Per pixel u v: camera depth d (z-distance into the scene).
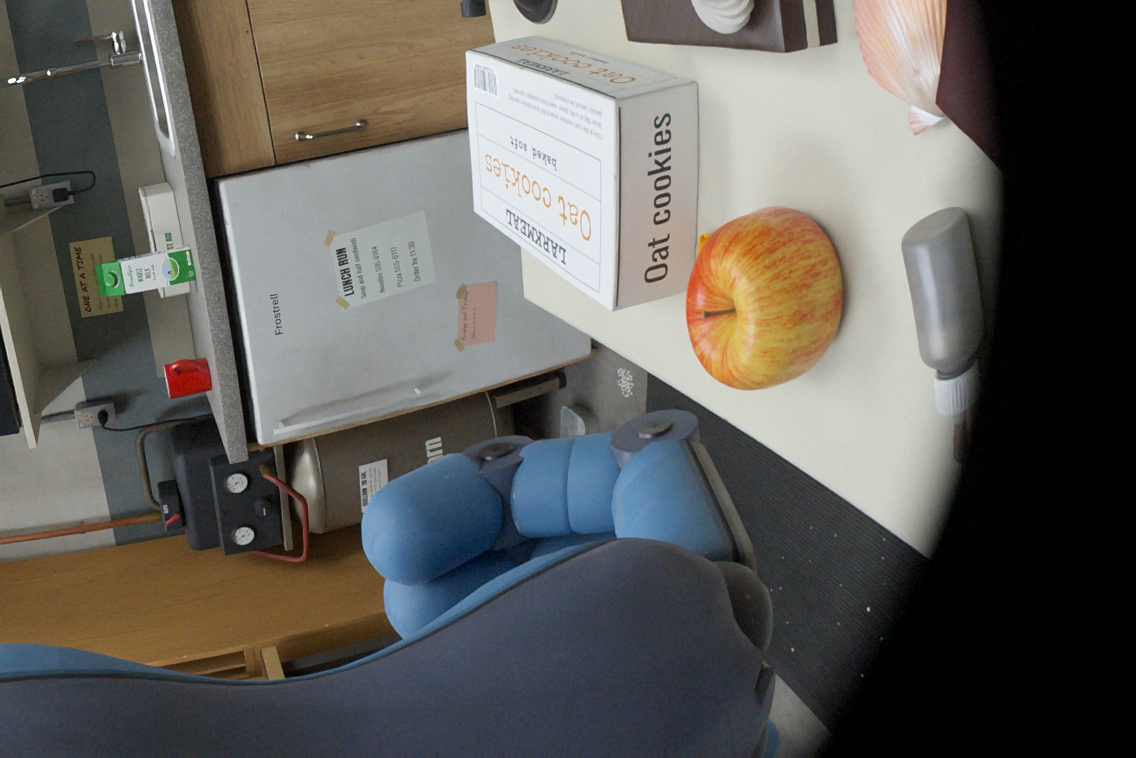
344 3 1.629
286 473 1.983
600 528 0.085
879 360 0.208
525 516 0.092
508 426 1.913
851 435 0.225
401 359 1.682
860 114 0.213
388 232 1.647
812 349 0.231
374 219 1.645
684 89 0.334
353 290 1.666
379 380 1.690
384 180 1.634
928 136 0.172
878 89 0.199
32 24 2.216
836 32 0.219
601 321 0.474
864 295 0.219
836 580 0.774
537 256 0.449
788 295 0.230
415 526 0.094
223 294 1.678
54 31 2.216
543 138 0.419
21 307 2.195
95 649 1.891
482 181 0.517
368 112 1.657
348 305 1.670
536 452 0.094
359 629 1.767
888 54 0.173
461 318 1.664
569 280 0.411
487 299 1.657
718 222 0.332
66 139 2.253
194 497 2.031
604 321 0.470
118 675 0.057
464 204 1.633
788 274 0.232
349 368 1.689
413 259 1.652
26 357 2.104
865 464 0.212
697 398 0.361
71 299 2.310
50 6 2.208
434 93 1.645
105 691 0.054
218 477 1.961
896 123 0.191
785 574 0.926
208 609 1.960
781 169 0.274
